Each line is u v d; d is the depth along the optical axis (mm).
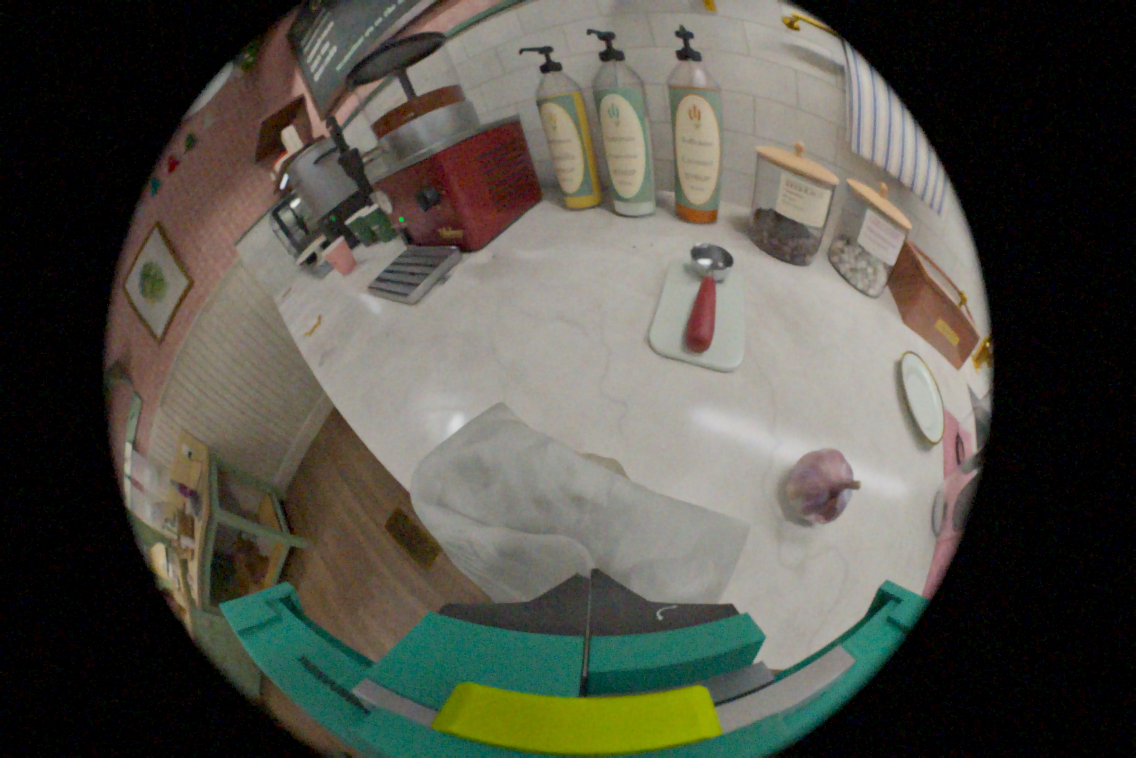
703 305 203
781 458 150
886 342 149
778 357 193
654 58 202
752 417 175
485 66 303
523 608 56
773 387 181
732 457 164
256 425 1116
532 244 383
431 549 989
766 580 107
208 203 400
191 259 440
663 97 262
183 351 526
